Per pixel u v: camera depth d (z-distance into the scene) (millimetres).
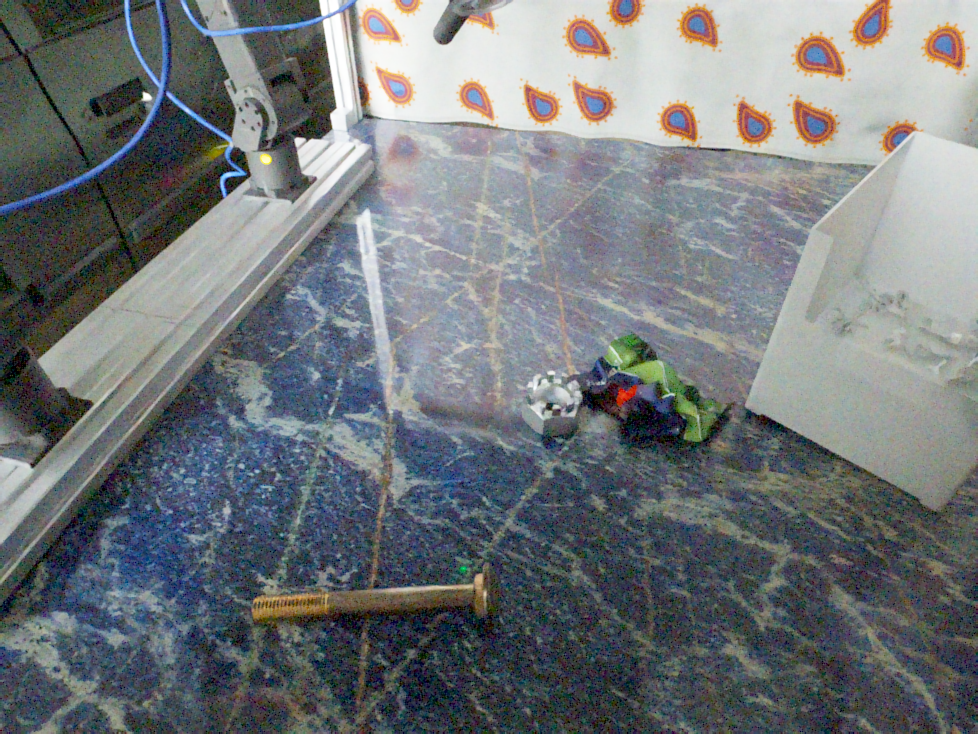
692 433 517
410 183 873
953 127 848
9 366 437
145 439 524
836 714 359
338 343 616
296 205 754
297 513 469
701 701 367
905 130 873
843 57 824
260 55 647
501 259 726
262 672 381
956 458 430
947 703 361
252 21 634
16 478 443
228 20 620
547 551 444
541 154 942
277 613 393
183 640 396
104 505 474
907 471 463
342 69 980
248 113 670
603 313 649
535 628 402
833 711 360
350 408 550
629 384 565
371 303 665
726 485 485
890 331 598
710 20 838
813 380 482
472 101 1018
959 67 799
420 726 358
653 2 850
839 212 461
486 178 883
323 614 392
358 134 1007
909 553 437
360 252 740
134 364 536
